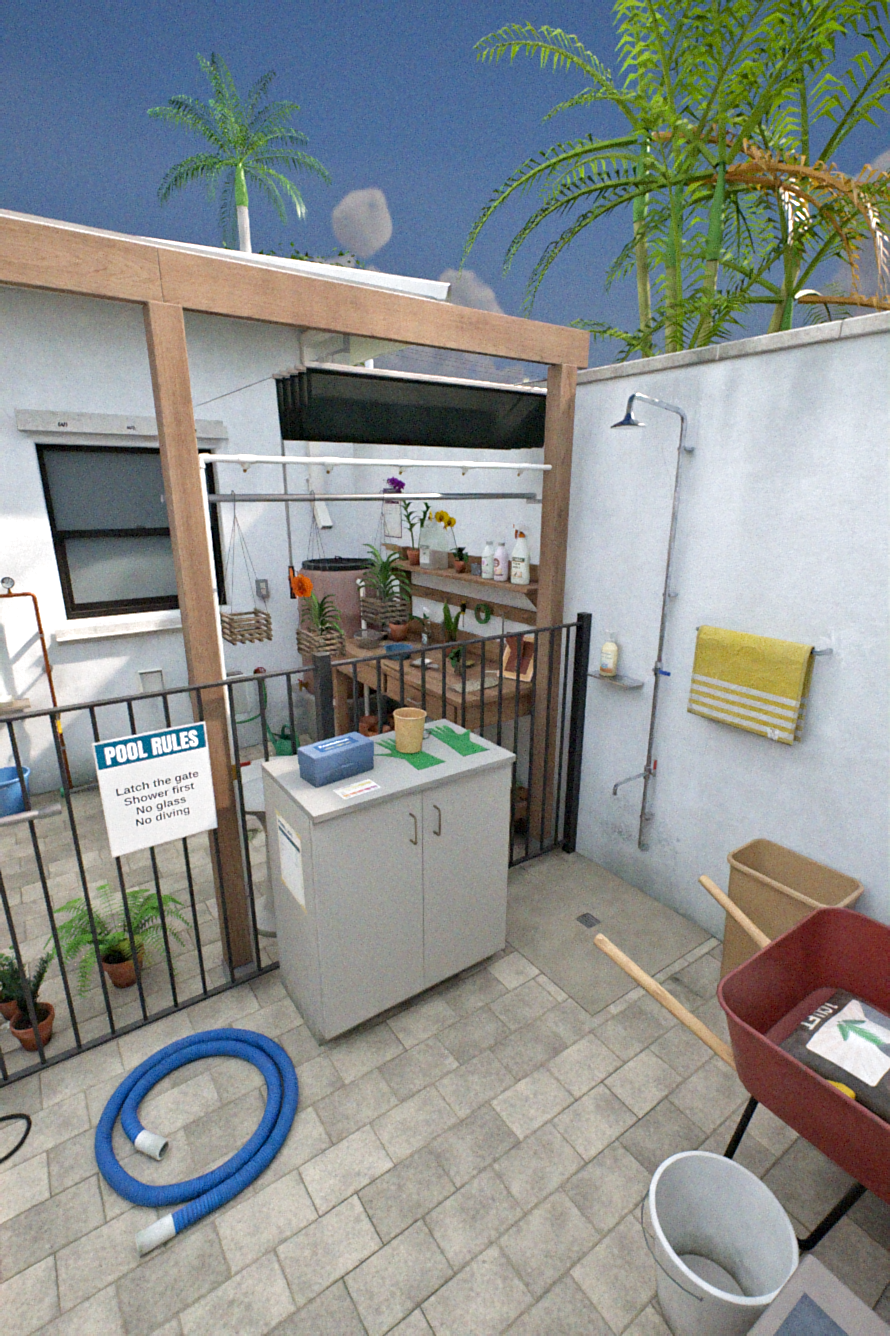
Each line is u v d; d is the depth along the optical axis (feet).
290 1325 4.675
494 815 7.380
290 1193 5.548
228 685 6.663
